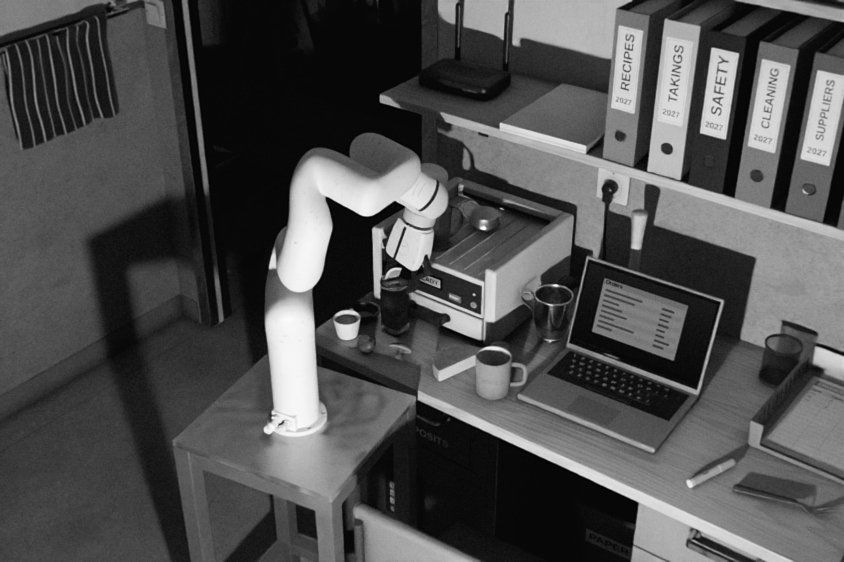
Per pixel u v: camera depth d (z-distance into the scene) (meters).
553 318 2.600
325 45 6.536
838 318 2.491
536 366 2.576
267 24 6.116
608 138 2.289
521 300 2.665
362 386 2.462
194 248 3.877
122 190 3.681
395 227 2.580
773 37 2.038
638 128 2.240
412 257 2.563
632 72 2.188
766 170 2.096
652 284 2.476
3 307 3.444
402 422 2.404
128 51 3.517
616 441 2.349
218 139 5.414
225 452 2.273
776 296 2.563
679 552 2.292
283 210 4.379
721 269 2.621
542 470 2.912
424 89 2.637
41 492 3.293
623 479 2.248
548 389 2.475
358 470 2.255
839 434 2.360
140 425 3.558
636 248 2.578
